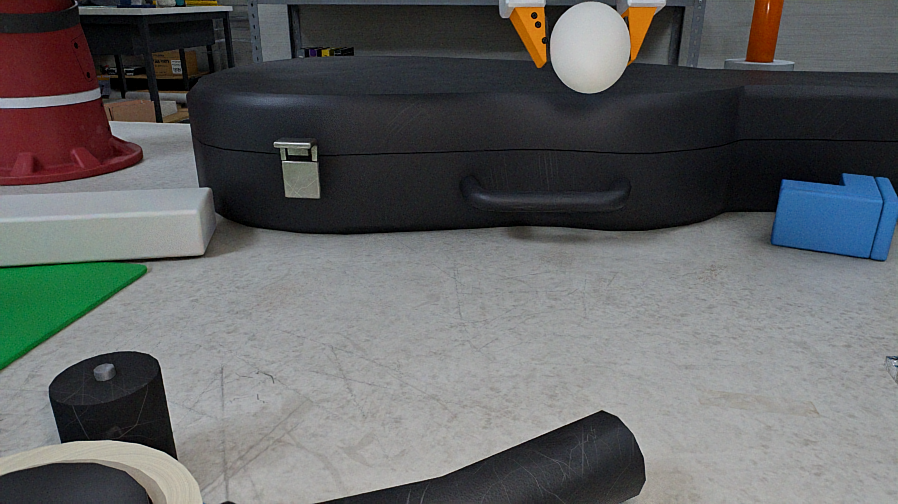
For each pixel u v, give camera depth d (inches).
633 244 22.48
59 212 20.17
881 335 16.50
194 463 11.94
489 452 12.25
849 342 16.16
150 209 20.56
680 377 14.66
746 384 14.40
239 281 19.51
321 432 12.79
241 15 278.81
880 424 13.07
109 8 159.58
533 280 19.63
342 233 23.28
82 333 16.51
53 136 30.24
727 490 11.32
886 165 24.53
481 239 22.91
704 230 23.84
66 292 18.46
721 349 15.83
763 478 11.60
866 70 98.17
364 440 12.57
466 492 8.78
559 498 9.13
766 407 13.60
